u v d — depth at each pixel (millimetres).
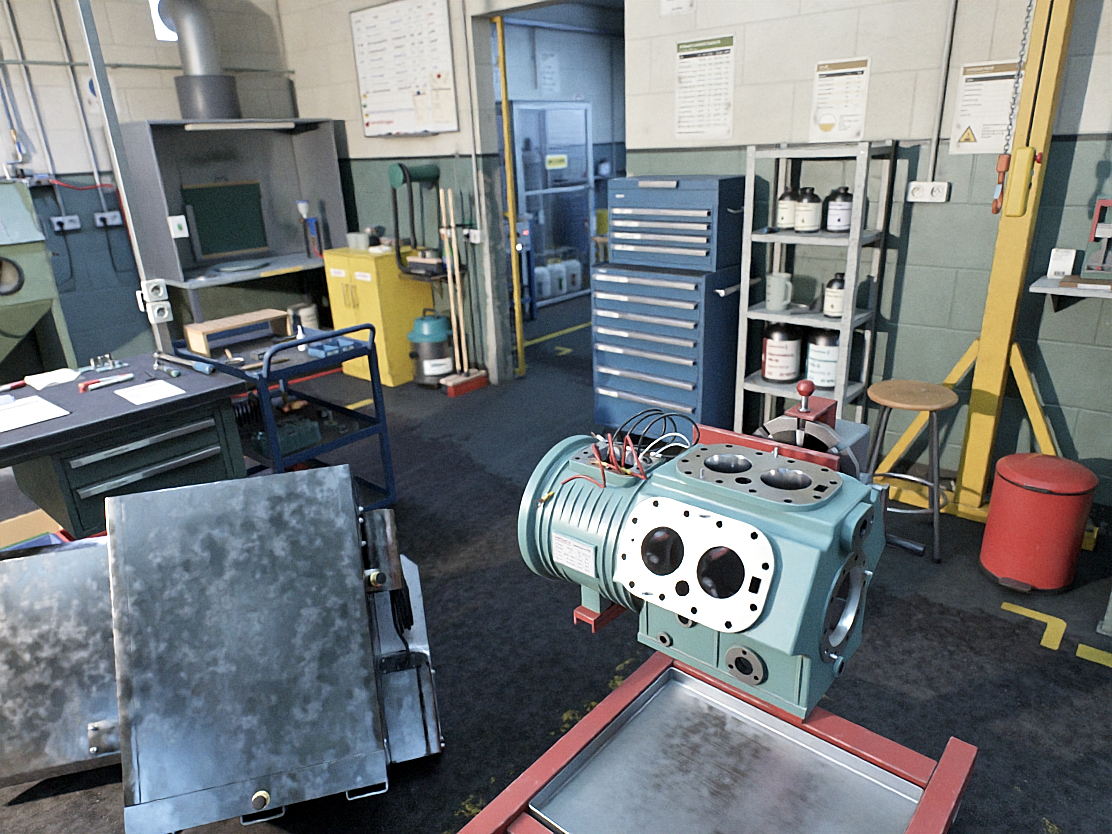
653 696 1981
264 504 1671
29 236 4064
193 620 1591
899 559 2823
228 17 5190
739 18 3260
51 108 4533
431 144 4792
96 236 4855
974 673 2224
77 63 4513
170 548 1614
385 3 4662
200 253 5162
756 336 3665
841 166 3162
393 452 4031
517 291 4951
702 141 3547
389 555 1808
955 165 2882
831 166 3189
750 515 1107
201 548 1625
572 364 5449
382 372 5131
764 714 1857
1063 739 1974
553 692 2228
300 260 5353
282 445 2830
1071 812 1767
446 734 2088
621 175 8819
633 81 3695
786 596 1020
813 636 1056
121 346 5105
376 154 5190
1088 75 2540
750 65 3289
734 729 1861
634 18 3591
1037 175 2580
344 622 1648
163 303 2862
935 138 2880
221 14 5152
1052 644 2331
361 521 1795
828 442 1484
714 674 1201
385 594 2052
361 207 5488
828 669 1148
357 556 1684
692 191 3270
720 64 3375
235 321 3066
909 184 2979
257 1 5315
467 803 1867
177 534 1622
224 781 1535
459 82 4470
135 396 2362
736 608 1046
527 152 6732
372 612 1880
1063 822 1743
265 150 5399
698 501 1161
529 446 4026
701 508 1150
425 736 1868
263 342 3146
